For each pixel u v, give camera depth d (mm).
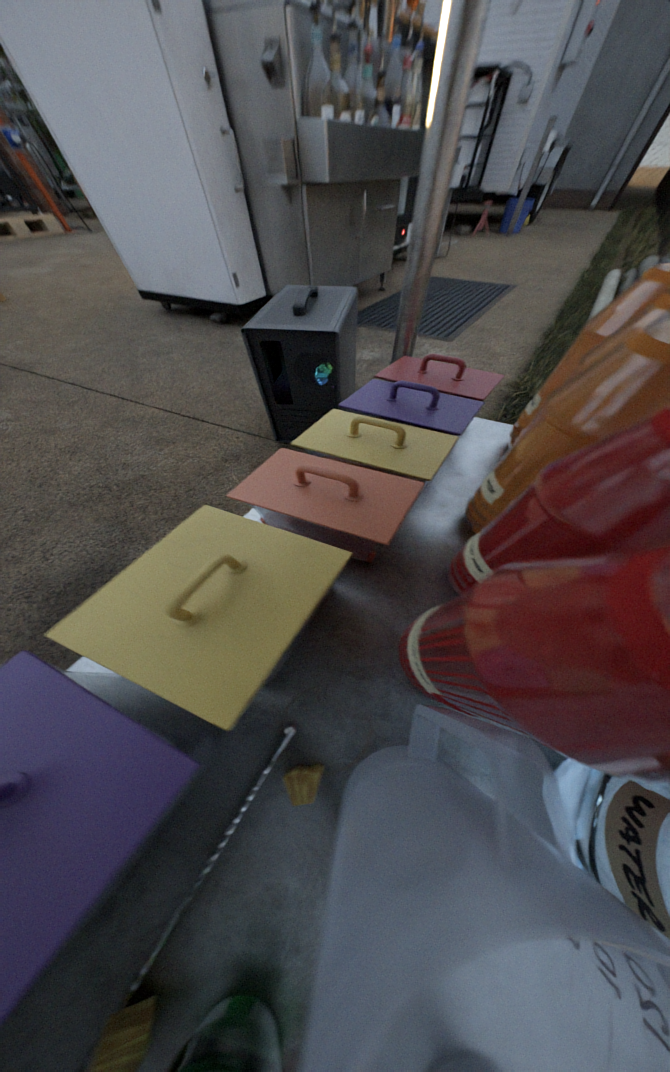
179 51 749
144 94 813
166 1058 162
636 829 154
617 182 4202
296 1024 168
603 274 1821
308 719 260
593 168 4181
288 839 214
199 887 200
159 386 1013
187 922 191
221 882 201
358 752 245
